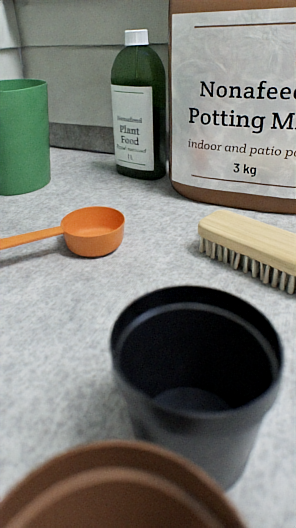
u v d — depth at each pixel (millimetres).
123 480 172
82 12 754
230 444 200
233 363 270
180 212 573
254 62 485
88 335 355
